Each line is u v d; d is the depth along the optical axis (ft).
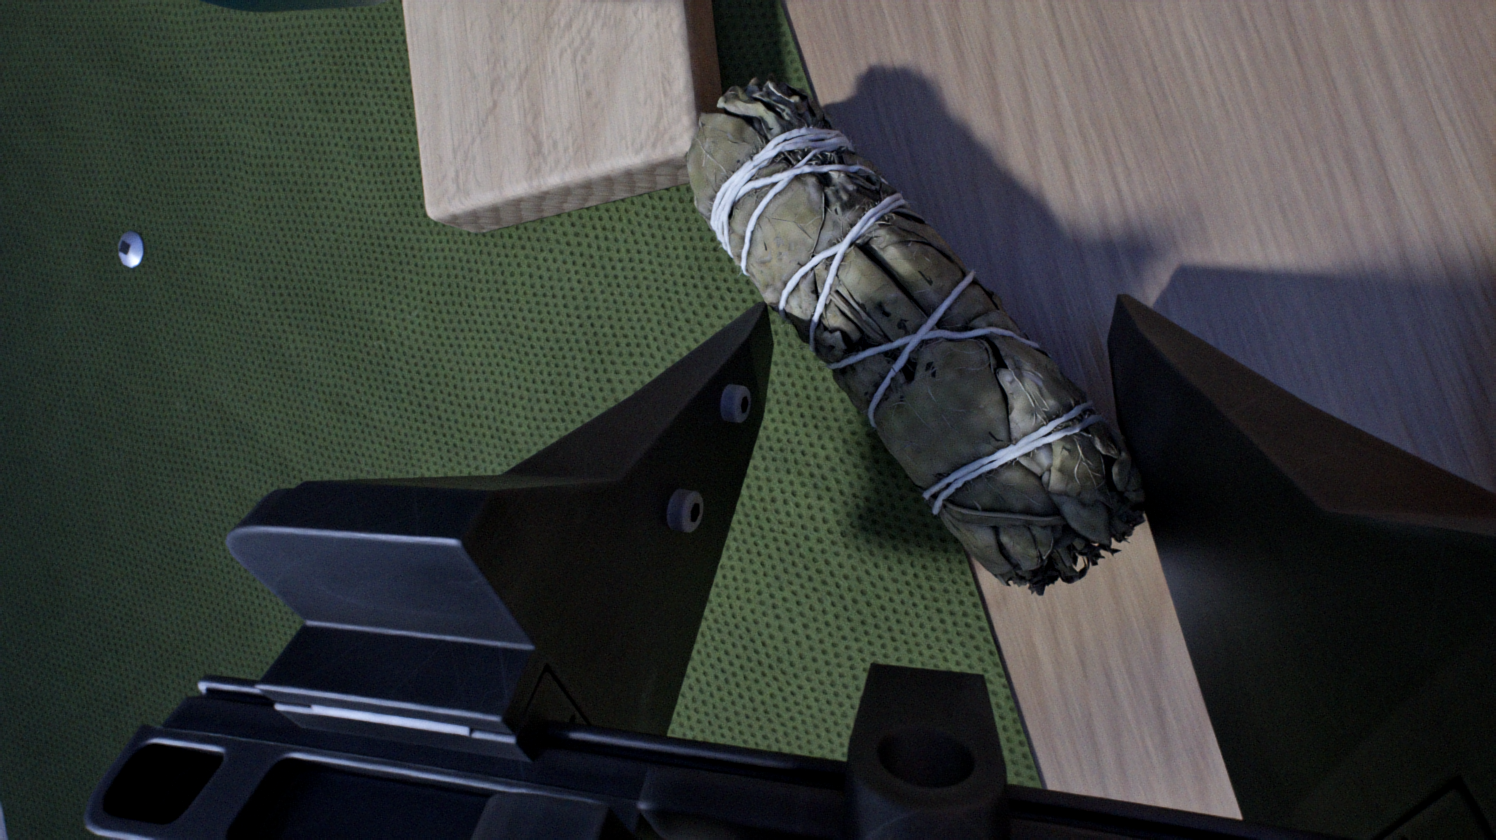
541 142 0.468
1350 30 0.375
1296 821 0.240
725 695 0.499
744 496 0.491
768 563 0.486
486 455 0.563
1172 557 0.314
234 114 0.647
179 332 0.679
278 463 0.640
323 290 0.617
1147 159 0.407
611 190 0.486
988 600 0.442
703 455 0.338
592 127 0.455
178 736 0.250
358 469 0.609
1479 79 0.359
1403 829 0.188
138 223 0.694
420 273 0.581
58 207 0.731
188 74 0.665
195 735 0.250
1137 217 0.409
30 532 0.760
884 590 0.460
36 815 0.764
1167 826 0.186
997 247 0.435
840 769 0.208
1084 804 0.191
